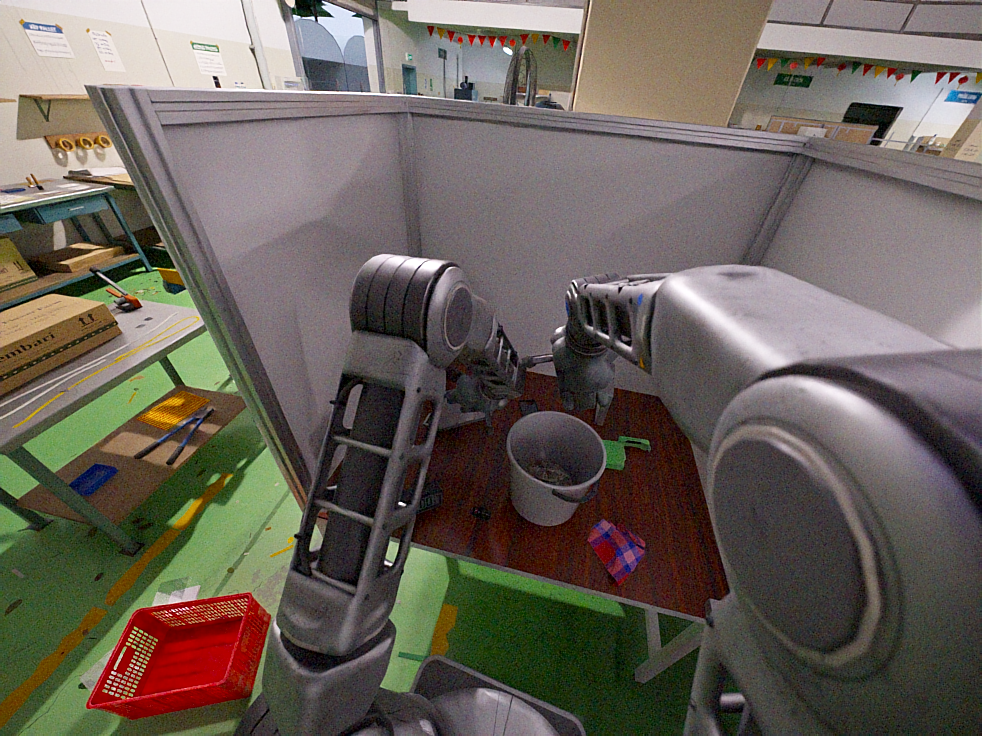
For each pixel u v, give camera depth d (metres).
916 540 0.076
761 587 0.118
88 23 3.326
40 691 1.197
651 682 1.345
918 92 8.937
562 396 0.780
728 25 0.997
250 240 0.688
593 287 0.395
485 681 1.094
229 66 4.735
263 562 1.575
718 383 0.164
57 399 1.254
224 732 1.159
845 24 10.951
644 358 0.260
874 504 0.083
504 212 1.248
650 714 1.273
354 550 0.343
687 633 1.036
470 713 0.534
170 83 4.093
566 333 0.600
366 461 0.348
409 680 1.299
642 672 1.281
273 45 5.331
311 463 1.026
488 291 1.447
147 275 3.599
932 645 0.074
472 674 1.105
